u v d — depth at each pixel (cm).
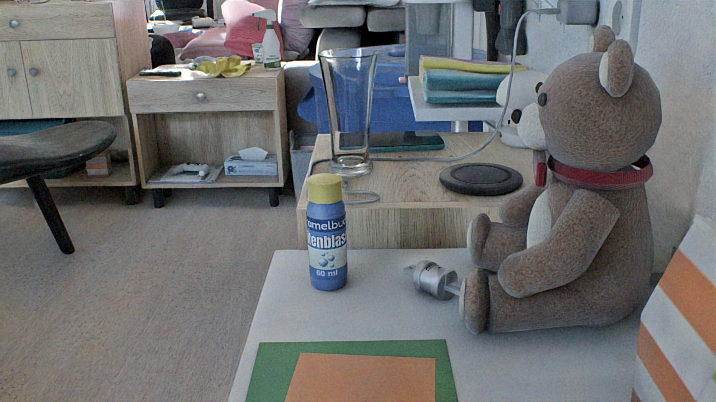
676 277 42.8
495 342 55.5
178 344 196.2
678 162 63.6
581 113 50.5
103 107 281.3
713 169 56.8
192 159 309.0
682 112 62.5
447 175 79.2
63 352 193.1
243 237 266.3
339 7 314.7
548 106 52.8
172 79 274.8
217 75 272.5
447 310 60.4
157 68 307.5
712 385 34.8
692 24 60.1
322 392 49.4
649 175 53.6
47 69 276.1
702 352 38.0
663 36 66.4
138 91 274.7
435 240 74.3
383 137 95.4
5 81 278.1
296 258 70.9
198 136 305.1
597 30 56.5
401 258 70.4
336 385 50.1
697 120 59.6
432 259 70.0
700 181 59.2
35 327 206.0
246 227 275.5
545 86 54.1
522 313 54.3
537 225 57.0
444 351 54.1
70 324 207.4
